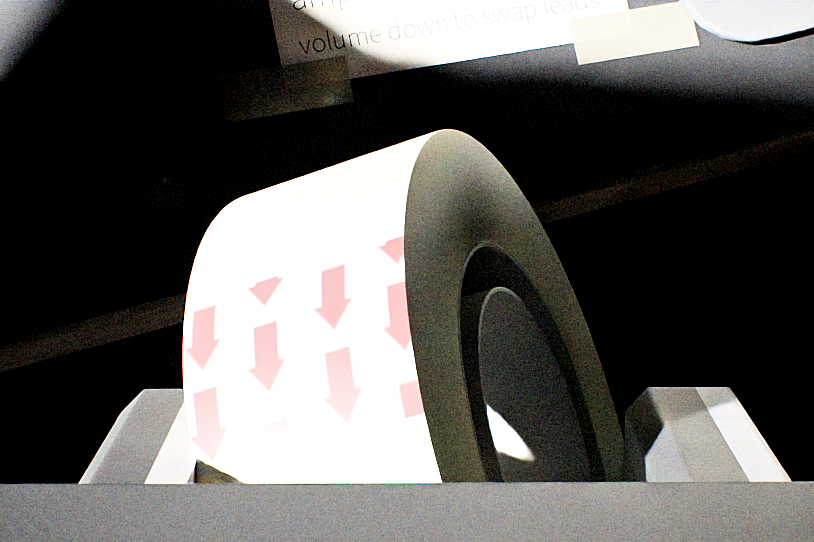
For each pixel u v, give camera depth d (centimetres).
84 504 10.0
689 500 10.0
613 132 48.2
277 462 14.2
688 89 48.7
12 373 115.6
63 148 46.4
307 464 14.1
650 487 10.2
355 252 14.6
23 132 46.4
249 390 14.4
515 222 17.5
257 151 47.0
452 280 15.3
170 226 46.4
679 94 48.7
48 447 115.0
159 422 15.4
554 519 9.8
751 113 48.8
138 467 14.2
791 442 130.1
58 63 46.8
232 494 10.1
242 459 14.3
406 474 13.8
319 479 14.0
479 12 48.4
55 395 115.6
